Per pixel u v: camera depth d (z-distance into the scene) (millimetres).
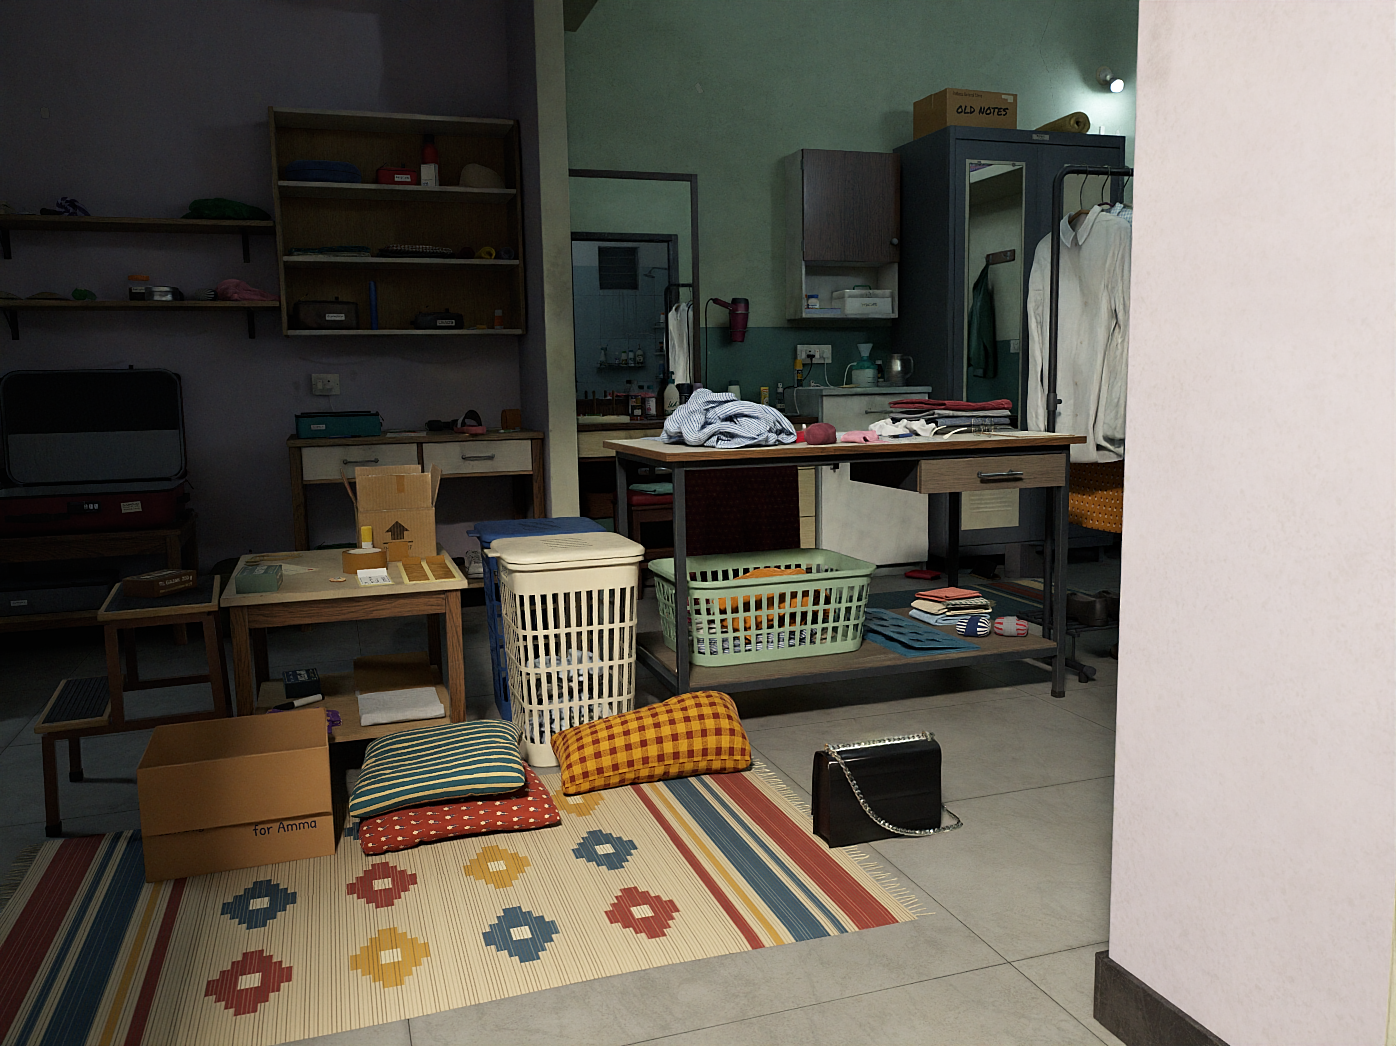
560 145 4108
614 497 4740
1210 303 1288
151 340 4310
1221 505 1290
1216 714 1317
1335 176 1121
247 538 4508
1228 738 1301
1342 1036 1174
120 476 4200
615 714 2644
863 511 4900
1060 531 3026
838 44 5074
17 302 3916
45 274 4169
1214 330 1285
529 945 1780
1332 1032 1186
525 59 4225
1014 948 1749
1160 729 1409
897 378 4988
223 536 4478
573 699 2702
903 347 5208
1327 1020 1191
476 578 4395
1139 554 1427
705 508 3353
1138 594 1433
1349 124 1102
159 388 4233
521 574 2524
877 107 5172
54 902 1961
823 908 1885
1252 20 1207
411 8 4471
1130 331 1418
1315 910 1197
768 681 2793
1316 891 1195
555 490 4255
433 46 4515
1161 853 1421
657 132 4853
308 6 4349
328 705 2705
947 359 4847
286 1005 1620
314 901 1946
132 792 2500
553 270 4154
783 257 5110
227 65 4282
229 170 4328
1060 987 1636
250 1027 1566
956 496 3545
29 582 3859
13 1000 1648
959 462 2894
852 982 1660
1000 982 1653
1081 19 5466
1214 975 1345
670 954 1745
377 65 4455
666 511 4586
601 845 2157
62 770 2654
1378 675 1108
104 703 2367
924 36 5206
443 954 1757
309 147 4403
